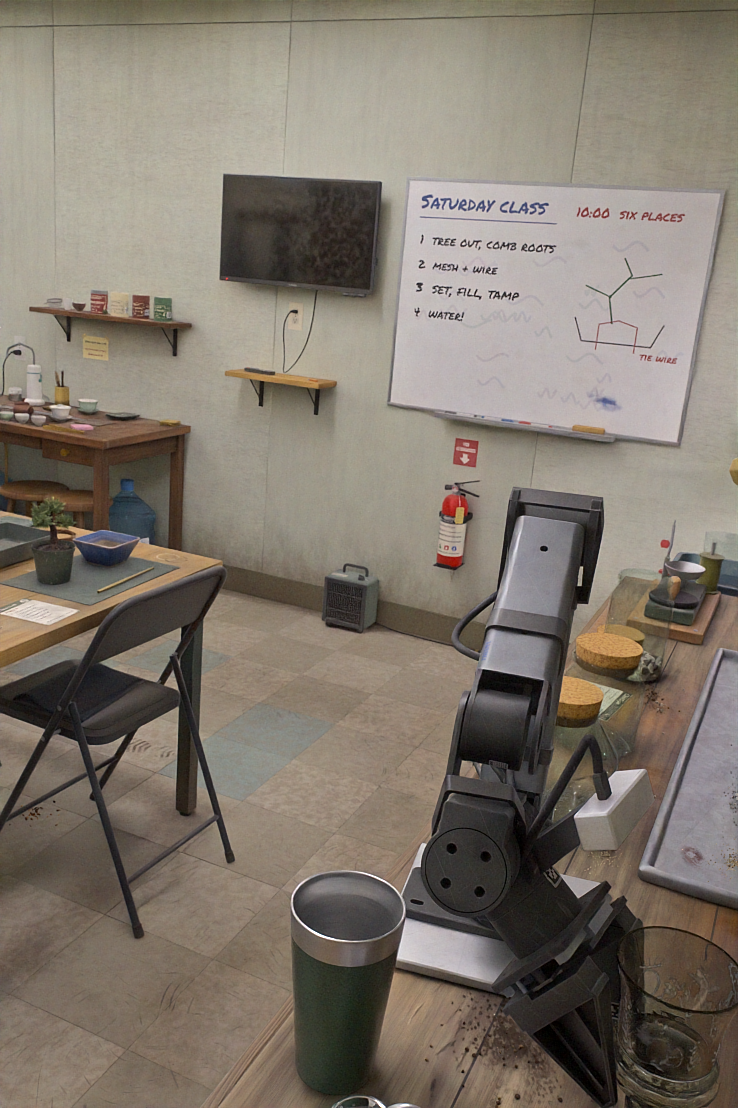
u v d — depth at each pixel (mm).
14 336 4913
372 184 3876
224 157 4216
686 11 3372
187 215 4354
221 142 4206
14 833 2632
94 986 2114
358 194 3909
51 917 2317
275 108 4069
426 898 983
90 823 2706
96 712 2354
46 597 2223
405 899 978
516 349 3852
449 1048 825
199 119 4226
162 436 4368
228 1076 780
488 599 916
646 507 3786
